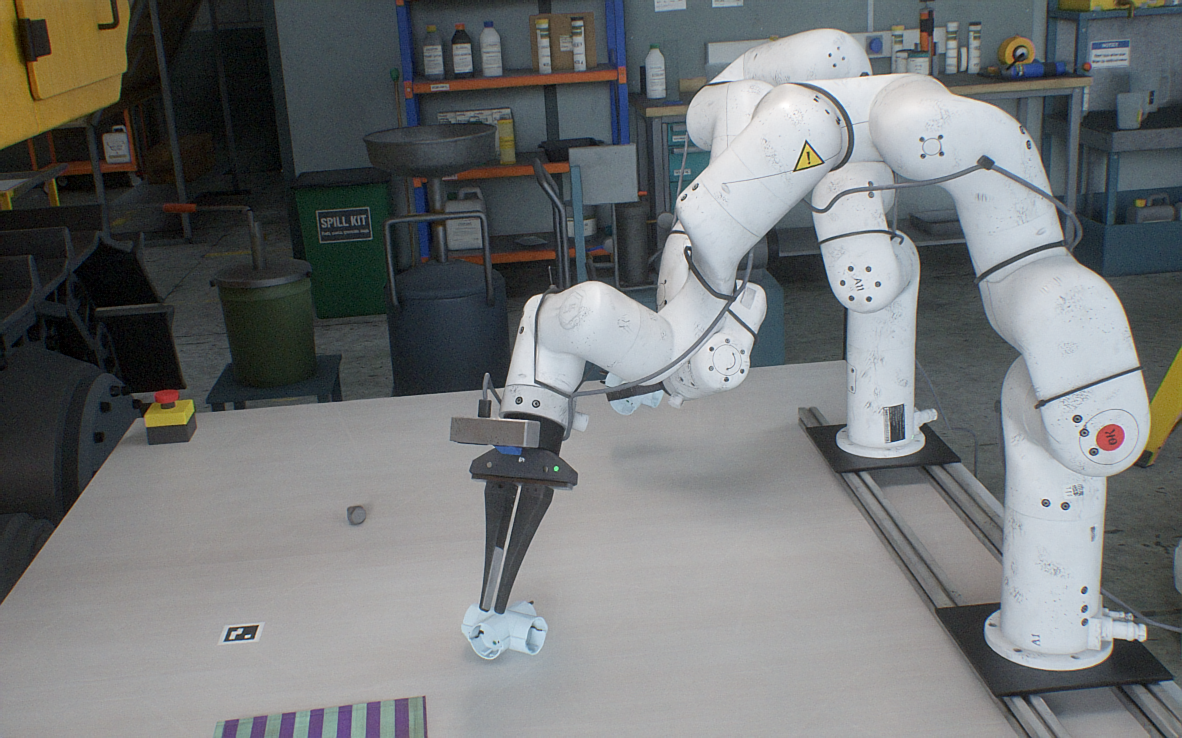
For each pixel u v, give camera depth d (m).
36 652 1.572
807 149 1.207
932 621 1.513
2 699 1.472
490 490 1.341
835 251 1.778
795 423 2.158
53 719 1.426
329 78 6.387
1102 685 1.304
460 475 2.029
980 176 1.186
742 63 1.838
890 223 6.683
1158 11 6.182
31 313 2.513
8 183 4.909
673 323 1.357
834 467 1.873
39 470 2.409
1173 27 6.562
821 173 1.231
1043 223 1.217
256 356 4.340
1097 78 6.606
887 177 1.801
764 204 1.232
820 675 1.417
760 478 1.946
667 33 6.411
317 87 6.395
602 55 6.456
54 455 2.428
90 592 1.718
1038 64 6.019
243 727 1.383
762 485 1.921
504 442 1.275
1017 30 6.539
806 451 2.037
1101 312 1.164
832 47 1.733
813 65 1.738
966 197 1.211
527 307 1.372
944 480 1.822
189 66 10.707
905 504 1.827
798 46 1.747
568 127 6.545
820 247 1.799
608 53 6.393
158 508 1.976
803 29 6.456
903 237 1.797
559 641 1.521
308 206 6.079
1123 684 1.306
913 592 1.582
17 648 1.584
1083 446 1.200
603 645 1.506
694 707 1.372
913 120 1.169
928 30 6.241
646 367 1.332
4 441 2.401
